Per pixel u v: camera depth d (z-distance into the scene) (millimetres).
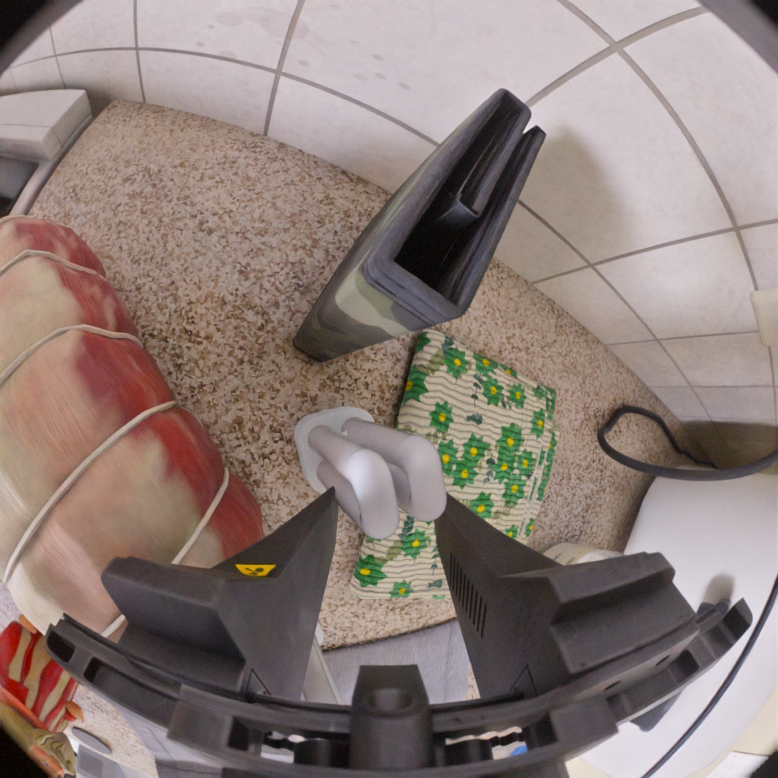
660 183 106
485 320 227
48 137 76
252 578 55
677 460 380
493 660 62
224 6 61
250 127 158
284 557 72
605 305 228
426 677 206
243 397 167
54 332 57
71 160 106
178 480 81
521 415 223
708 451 442
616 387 295
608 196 133
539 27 62
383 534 88
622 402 301
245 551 72
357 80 115
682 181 96
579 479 271
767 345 140
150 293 145
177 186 146
